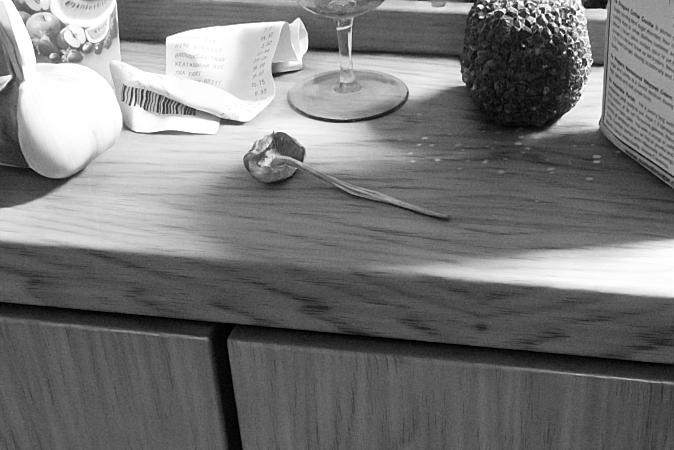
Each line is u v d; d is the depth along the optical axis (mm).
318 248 441
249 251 441
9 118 475
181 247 444
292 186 479
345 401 470
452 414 463
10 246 454
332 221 456
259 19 581
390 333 445
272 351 462
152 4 587
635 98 466
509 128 514
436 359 450
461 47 570
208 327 470
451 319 436
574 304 422
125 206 469
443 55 575
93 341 476
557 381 445
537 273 424
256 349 463
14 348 486
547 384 446
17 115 458
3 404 507
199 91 522
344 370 461
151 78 514
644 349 428
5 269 461
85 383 490
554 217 454
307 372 465
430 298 432
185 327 470
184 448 502
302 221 457
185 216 462
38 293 465
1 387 501
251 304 449
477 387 453
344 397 469
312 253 439
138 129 520
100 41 537
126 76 511
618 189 470
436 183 477
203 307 454
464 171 485
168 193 477
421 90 546
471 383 453
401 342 459
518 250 437
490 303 428
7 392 502
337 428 479
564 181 476
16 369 493
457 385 455
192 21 588
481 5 490
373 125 519
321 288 438
